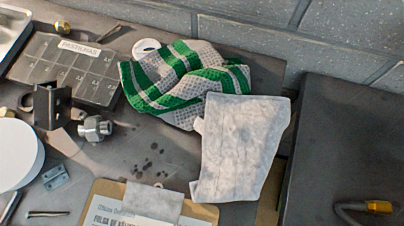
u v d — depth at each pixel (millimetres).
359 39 446
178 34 573
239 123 443
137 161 464
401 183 467
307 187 465
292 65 566
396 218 444
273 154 443
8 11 567
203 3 477
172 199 421
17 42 541
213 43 563
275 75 532
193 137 481
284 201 465
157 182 450
